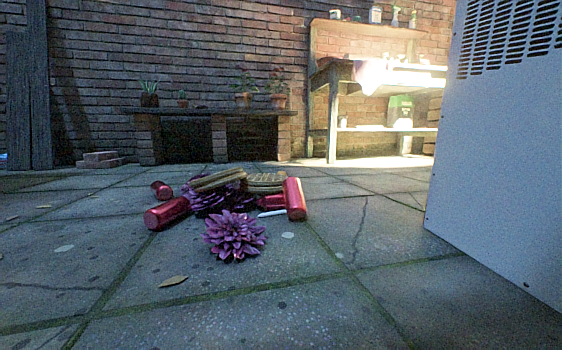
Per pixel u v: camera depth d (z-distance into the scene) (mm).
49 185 1013
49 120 1484
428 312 276
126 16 1637
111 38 1638
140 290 320
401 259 395
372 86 1591
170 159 1902
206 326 258
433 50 2288
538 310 278
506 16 346
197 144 1928
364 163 1722
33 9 1471
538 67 295
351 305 288
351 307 285
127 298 304
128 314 276
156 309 286
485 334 245
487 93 367
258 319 267
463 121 415
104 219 593
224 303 293
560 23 272
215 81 1863
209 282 337
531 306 285
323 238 477
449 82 449
